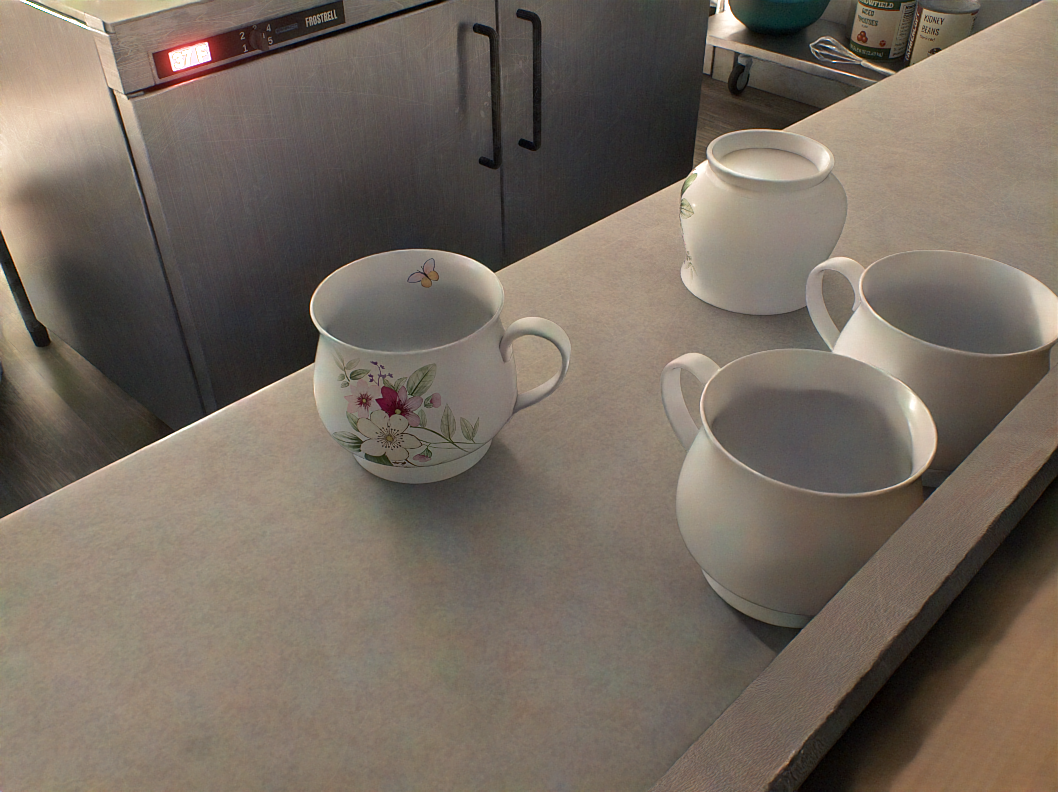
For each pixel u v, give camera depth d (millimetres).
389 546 431
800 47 2795
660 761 347
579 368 536
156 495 459
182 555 428
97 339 1787
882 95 857
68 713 365
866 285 451
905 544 184
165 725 360
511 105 1750
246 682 375
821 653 160
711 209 550
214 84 1287
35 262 1829
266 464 475
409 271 476
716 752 149
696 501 378
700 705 365
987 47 956
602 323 572
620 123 2031
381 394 419
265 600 407
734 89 3267
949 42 2524
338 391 430
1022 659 143
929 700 145
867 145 771
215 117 1309
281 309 1542
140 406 1970
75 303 1776
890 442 397
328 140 1470
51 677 378
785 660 167
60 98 1361
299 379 531
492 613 401
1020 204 688
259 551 429
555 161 1918
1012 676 141
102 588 413
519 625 396
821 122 809
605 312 581
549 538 434
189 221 1347
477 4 1583
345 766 346
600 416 503
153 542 434
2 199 1783
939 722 139
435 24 1533
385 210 1623
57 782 342
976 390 412
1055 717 130
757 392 409
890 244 644
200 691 372
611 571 418
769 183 532
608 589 410
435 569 420
